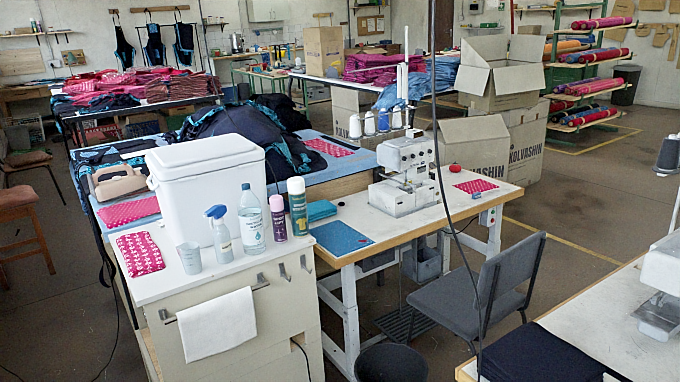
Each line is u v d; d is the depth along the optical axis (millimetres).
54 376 2404
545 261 3161
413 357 1962
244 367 1780
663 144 1476
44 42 7800
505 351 1241
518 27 8096
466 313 1974
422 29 10706
